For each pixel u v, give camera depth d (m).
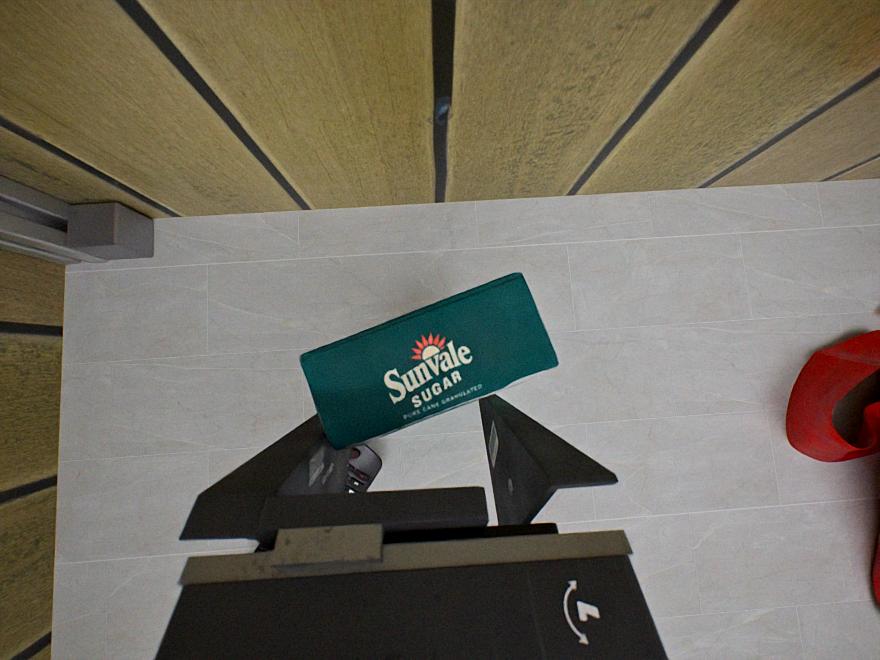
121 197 0.261
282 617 0.064
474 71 0.167
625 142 0.234
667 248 0.306
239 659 0.060
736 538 0.284
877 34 0.162
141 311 0.292
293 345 0.292
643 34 0.154
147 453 0.281
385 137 0.212
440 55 0.157
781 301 0.304
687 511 0.285
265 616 0.064
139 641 0.267
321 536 0.070
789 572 0.282
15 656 0.244
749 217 0.311
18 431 0.254
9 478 0.247
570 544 0.075
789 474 0.290
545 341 0.119
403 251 0.301
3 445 0.245
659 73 0.176
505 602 0.067
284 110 0.184
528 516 0.103
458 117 0.199
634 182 0.293
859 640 0.278
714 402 0.294
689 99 0.197
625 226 0.308
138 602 0.270
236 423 0.285
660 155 0.253
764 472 0.289
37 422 0.266
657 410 0.293
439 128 0.207
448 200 0.303
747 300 0.303
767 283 0.305
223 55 0.150
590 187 0.296
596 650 0.063
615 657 0.062
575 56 0.163
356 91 0.175
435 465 0.285
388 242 0.302
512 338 0.119
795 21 0.152
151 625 0.269
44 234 0.246
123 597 0.270
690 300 0.302
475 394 0.118
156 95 0.169
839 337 0.302
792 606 0.280
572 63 0.167
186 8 0.130
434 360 0.117
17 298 0.259
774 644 0.277
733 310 0.302
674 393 0.294
